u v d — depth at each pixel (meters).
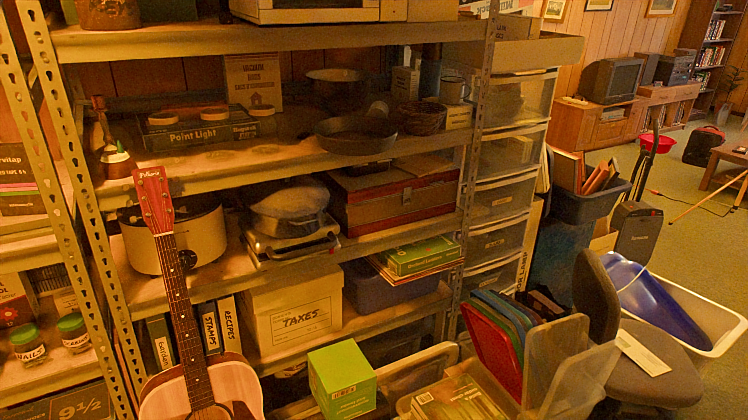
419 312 1.856
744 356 2.515
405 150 1.479
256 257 1.375
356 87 1.654
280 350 1.614
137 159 1.255
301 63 1.846
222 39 1.080
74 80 1.472
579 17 5.117
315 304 1.604
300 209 1.303
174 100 1.634
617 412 2.013
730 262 3.350
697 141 4.963
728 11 6.117
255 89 1.627
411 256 1.642
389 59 1.989
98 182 1.117
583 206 2.213
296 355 1.617
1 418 1.391
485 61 1.477
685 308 2.356
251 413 1.203
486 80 1.512
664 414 1.732
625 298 2.598
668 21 5.907
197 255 1.359
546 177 2.095
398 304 1.860
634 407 2.058
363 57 1.966
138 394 1.365
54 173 1.020
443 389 1.423
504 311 1.557
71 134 1.005
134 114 1.630
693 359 1.996
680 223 3.867
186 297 1.119
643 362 1.832
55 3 1.370
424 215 1.695
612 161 2.330
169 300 1.098
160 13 1.165
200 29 1.059
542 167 2.078
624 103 5.243
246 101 1.629
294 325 1.597
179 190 1.179
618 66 4.962
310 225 1.331
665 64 5.619
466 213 1.735
